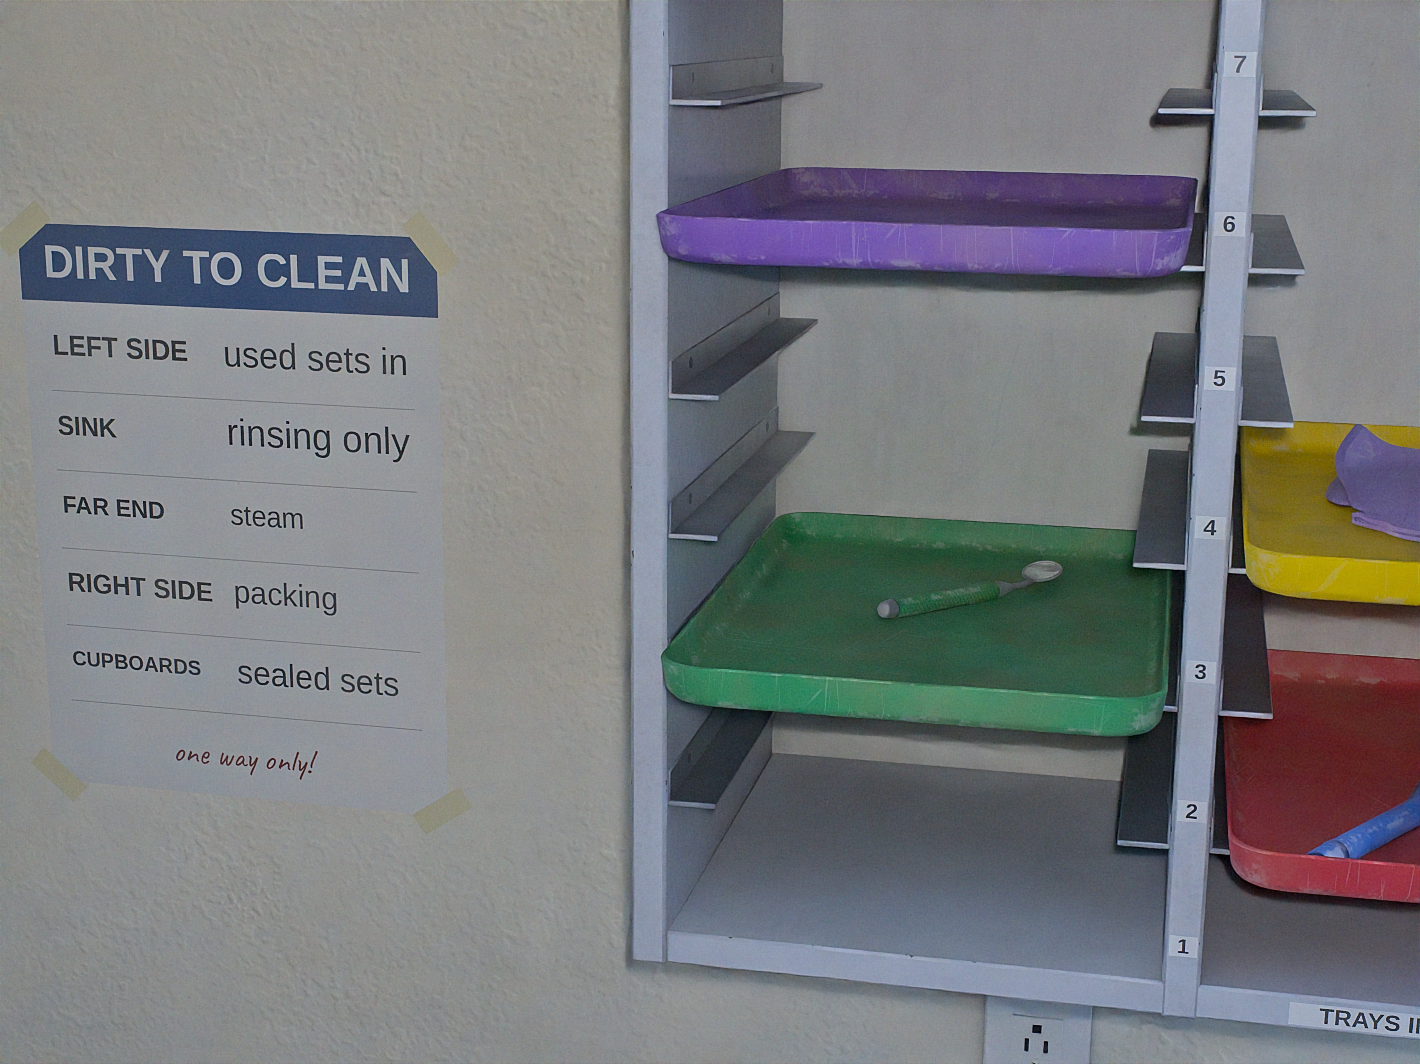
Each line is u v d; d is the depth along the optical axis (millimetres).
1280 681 1304
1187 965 1066
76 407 1461
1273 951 1108
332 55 1365
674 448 1080
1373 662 1296
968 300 1305
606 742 1434
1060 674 1077
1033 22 1259
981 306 1305
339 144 1377
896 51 1280
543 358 1381
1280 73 1236
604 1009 1481
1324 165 1242
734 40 1161
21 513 1491
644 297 1047
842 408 1338
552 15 1328
